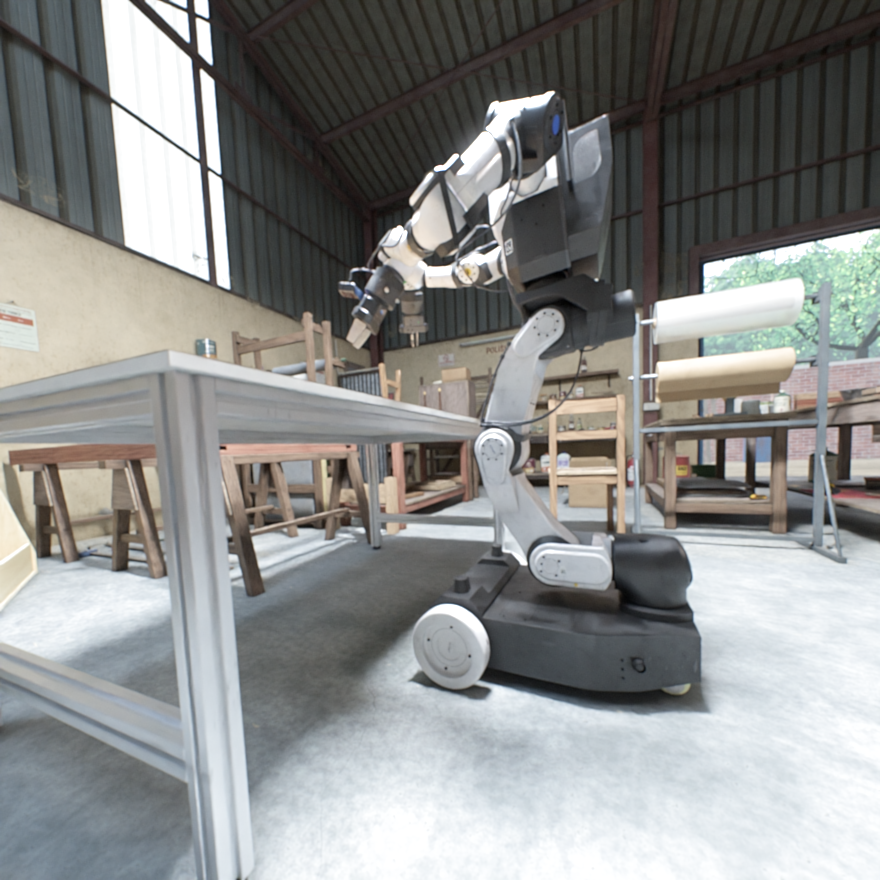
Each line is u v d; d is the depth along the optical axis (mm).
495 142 718
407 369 6465
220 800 464
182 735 492
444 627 913
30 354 2620
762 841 535
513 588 1102
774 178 4397
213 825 458
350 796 631
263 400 544
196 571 439
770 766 656
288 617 1346
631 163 4949
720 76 4332
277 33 4202
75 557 2250
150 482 3311
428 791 634
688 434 2384
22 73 2665
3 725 840
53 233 2736
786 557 1792
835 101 4116
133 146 3298
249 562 1574
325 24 4105
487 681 928
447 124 5093
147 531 1859
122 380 457
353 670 999
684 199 4706
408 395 6498
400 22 4060
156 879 517
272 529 1871
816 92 4172
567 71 4419
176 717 527
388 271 940
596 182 846
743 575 1579
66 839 578
